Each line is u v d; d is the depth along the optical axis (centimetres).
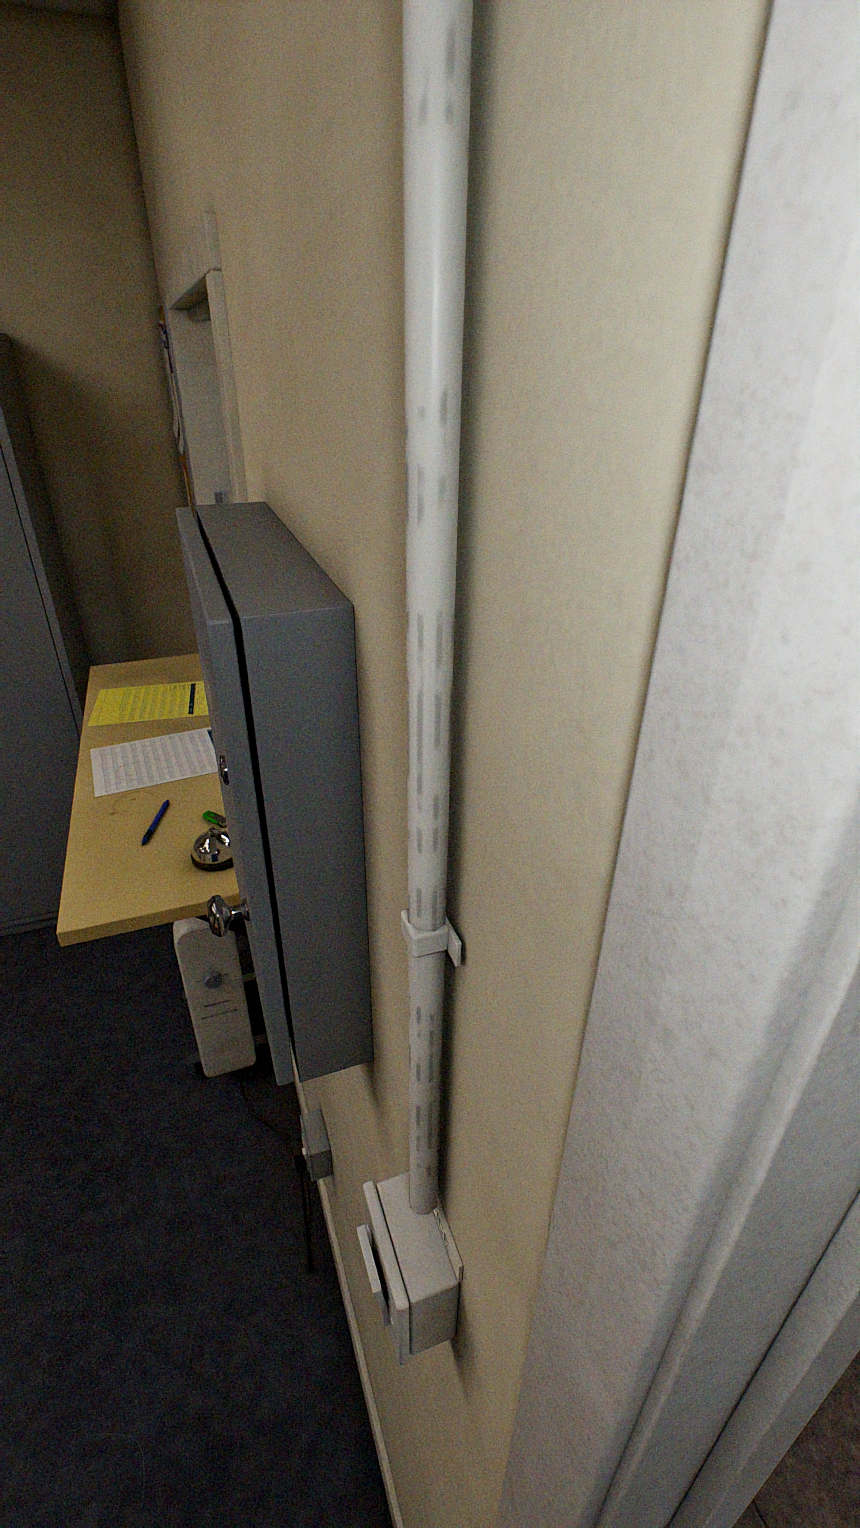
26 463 194.7
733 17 11.9
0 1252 159.1
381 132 27.3
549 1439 31.1
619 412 16.4
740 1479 28.4
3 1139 181.6
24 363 207.8
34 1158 177.5
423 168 19.9
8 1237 161.8
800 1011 14.6
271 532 61.1
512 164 19.0
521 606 22.7
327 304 38.5
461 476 25.5
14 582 192.9
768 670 12.3
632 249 15.1
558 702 21.5
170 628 258.4
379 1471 128.7
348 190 32.1
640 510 16.3
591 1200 22.8
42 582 195.2
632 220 15.0
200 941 164.4
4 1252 159.1
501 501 22.8
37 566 192.9
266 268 52.7
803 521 11.1
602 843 20.4
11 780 218.4
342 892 55.0
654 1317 21.1
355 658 45.9
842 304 9.9
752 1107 16.1
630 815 17.0
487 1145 36.1
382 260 29.5
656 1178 19.0
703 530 13.1
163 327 194.3
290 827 50.4
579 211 16.6
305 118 36.7
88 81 184.7
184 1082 196.1
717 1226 18.8
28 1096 192.1
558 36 16.3
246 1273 155.9
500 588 24.0
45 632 201.5
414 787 30.6
